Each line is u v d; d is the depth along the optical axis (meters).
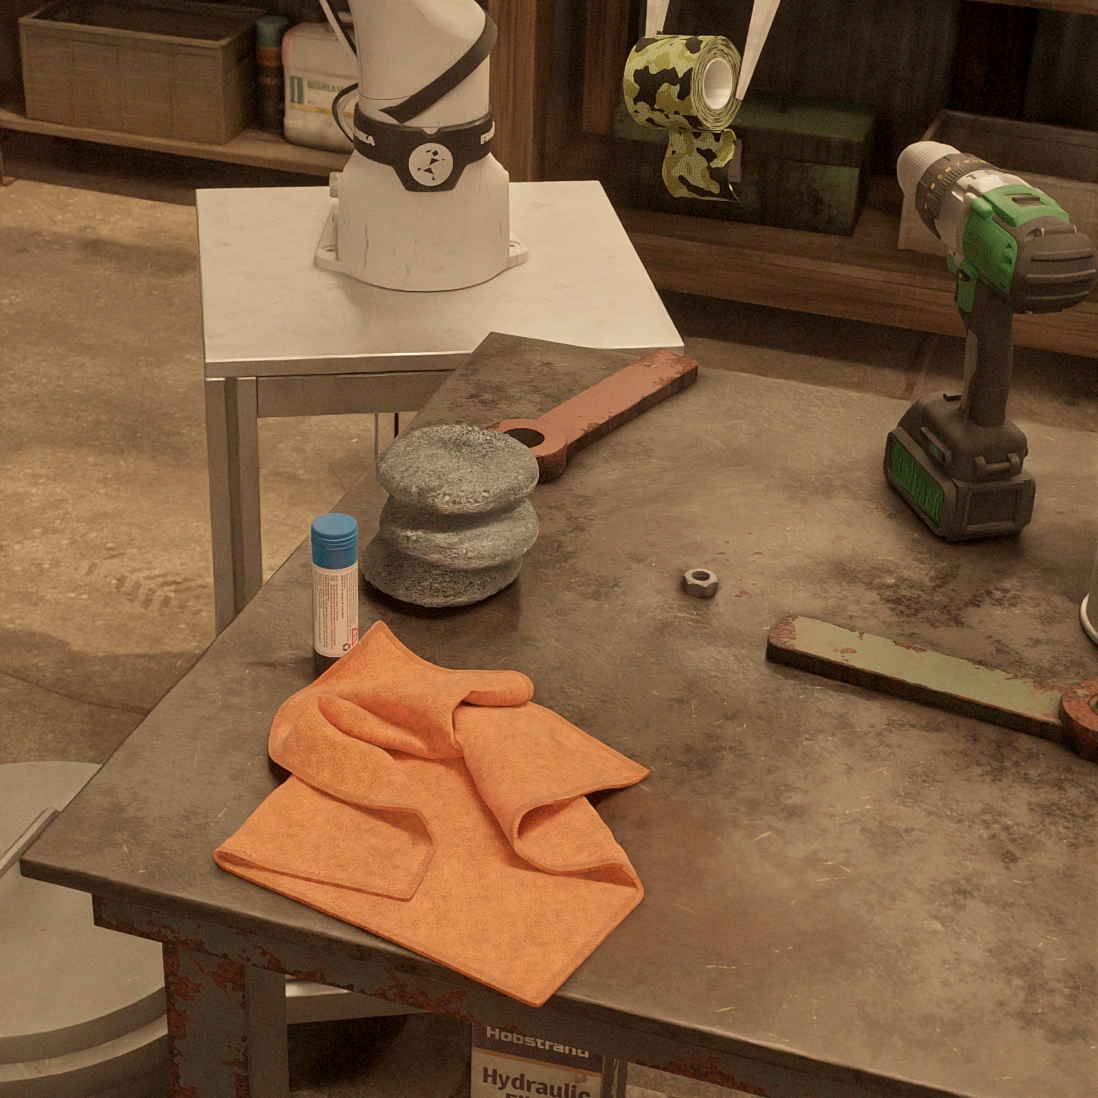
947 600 1.310
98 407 3.416
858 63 4.079
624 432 1.496
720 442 1.487
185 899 1.036
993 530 1.368
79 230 4.075
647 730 1.176
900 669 1.217
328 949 1.020
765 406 1.540
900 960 1.016
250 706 1.182
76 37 4.081
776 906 1.047
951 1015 0.983
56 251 3.979
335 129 4.066
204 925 1.085
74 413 3.395
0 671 2.750
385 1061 2.150
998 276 1.262
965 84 3.909
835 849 1.089
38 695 2.697
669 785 1.132
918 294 3.464
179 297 3.813
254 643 1.239
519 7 3.366
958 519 1.361
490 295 1.824
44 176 4.324
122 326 3.694
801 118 3.591
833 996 0.992
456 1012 1.057
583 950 1.009
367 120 1.784
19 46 4.640
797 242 3.559
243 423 1.721
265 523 3.106
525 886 1.049
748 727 1.182
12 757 2.580
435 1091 2.116
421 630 1.258
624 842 1.088
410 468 1.259
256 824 1.074
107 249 3.997
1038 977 1.009
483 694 1.151
